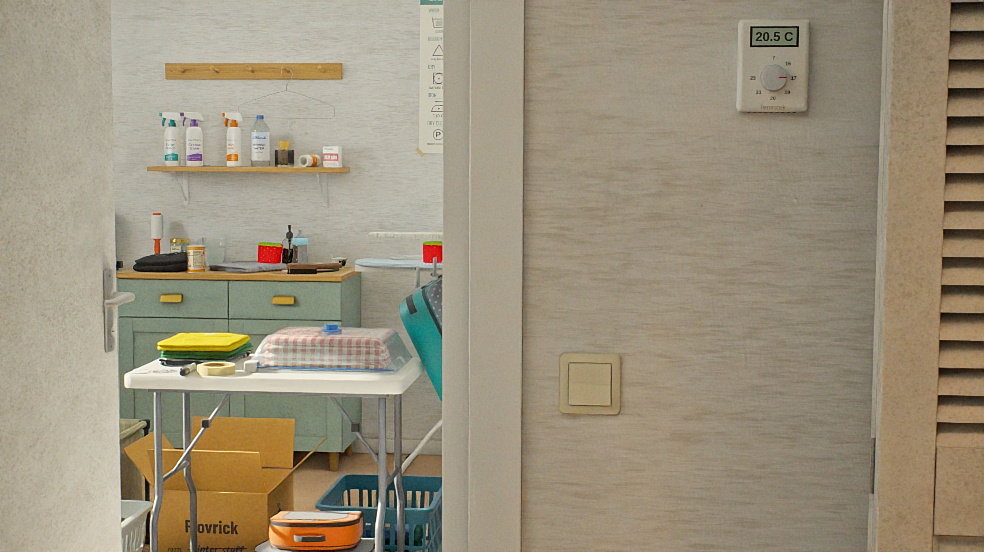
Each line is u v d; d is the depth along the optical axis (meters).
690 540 1.861
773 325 1.824
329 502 4.513
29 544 2.536
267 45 6.127
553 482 1.874
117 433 2.975
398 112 6.091
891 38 1.538
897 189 1.550
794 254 1.813
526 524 1.884
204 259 5.865
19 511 2.492
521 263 1.837
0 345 2.406
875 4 1.774
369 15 6.067
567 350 1.856
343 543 4.034
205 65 6.147
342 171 5.987
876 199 1.795
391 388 3.826
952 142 1.540
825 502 1.837
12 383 2.456
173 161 6.112
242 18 6.129
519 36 1.810
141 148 6.231
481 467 1.867
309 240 6.186
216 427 4.793
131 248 6.277
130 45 6.194
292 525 4.029
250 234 6.212
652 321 1.841
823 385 1.824
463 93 1.840
